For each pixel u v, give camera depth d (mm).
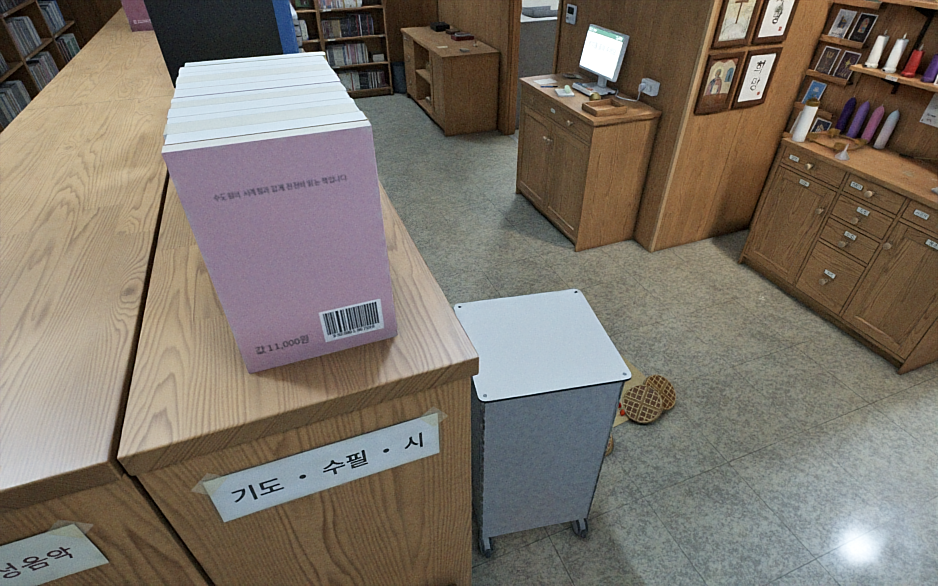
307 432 417
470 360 432
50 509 365
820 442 2304
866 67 2693
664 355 2749
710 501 2077
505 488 1684
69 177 718
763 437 2326
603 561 1887
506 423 1469
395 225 610
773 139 3362
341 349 439
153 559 437
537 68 5186
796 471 2186
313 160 336
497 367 1459
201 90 401
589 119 3014
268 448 411
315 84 414
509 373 1441
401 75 6407
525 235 3745
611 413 1543
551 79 3690
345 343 436
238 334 392
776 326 2937
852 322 2804
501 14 4831
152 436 368
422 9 6331
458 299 3139
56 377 414
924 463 2217
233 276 362
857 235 2671
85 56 1289
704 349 2785
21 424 377
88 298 497
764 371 2654
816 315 3015
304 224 360
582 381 1416
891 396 2519
